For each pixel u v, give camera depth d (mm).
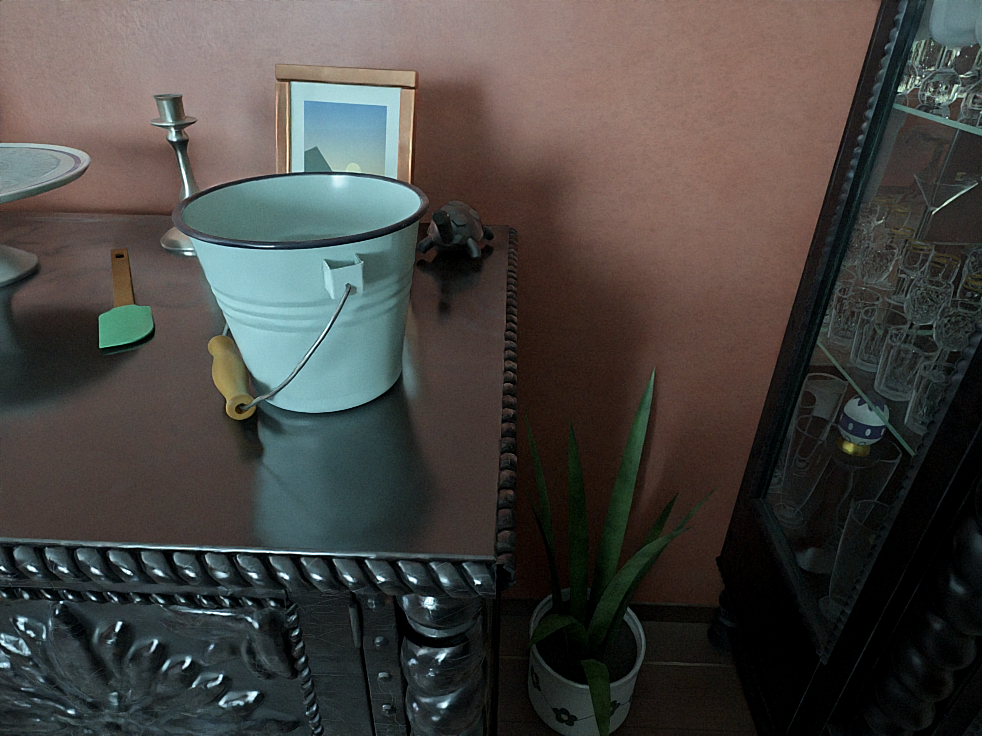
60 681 566
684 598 1420
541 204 965
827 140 904
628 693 1177
